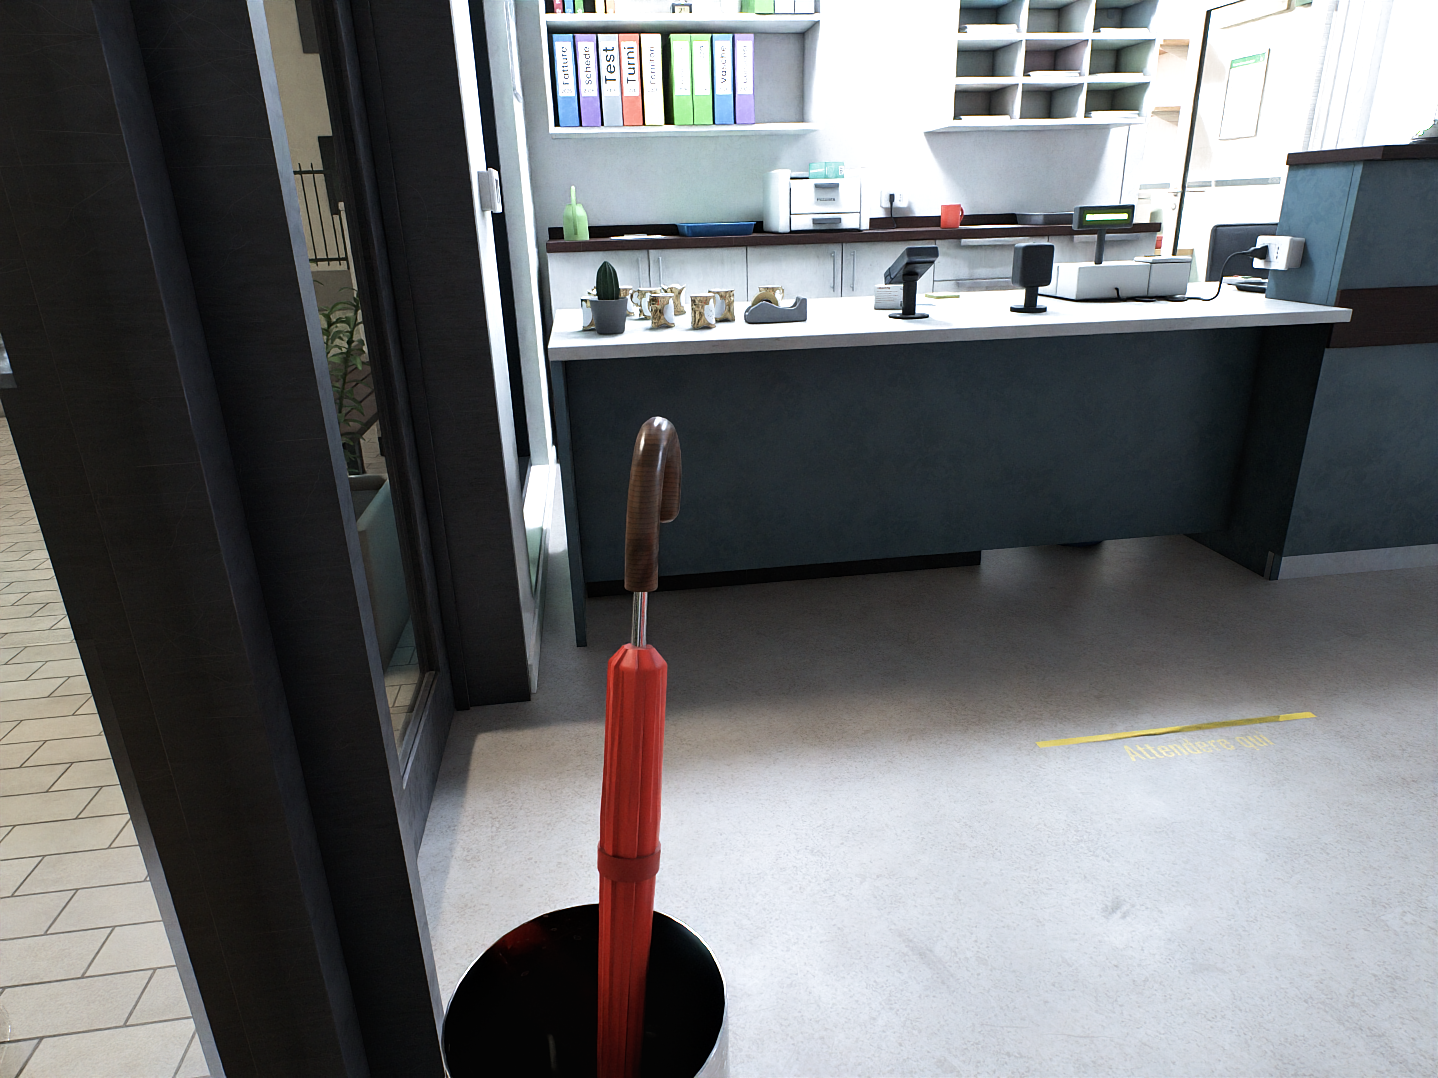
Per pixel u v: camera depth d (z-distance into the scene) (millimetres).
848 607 2396
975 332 2029
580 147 3820
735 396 2284
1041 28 3915
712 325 2130
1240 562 2594
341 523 654
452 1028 643
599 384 2223
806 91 3810
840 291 3760
